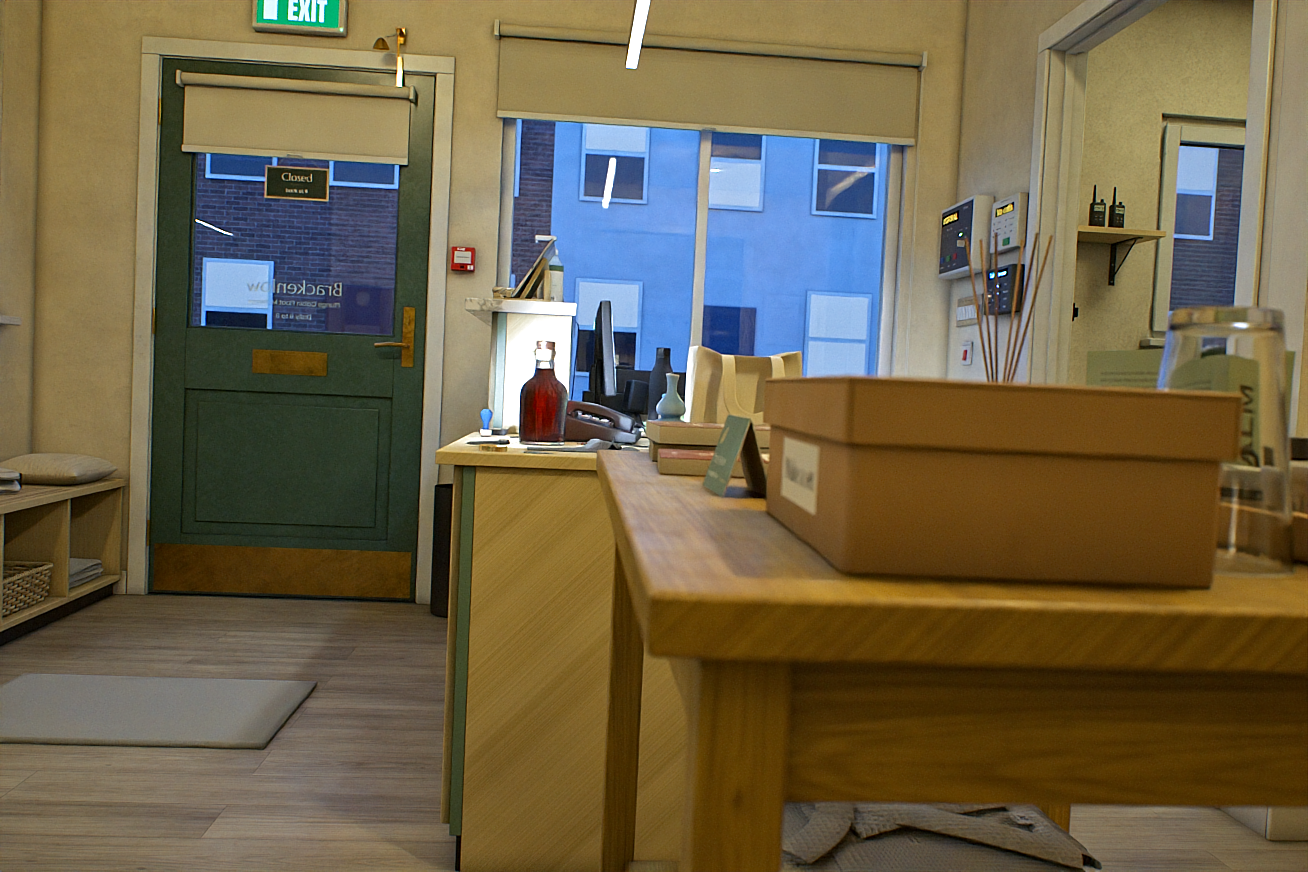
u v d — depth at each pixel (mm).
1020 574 505
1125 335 4133
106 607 3648
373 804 2091
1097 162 4090
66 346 3819
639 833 1836
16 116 3617
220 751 2337
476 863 1816
